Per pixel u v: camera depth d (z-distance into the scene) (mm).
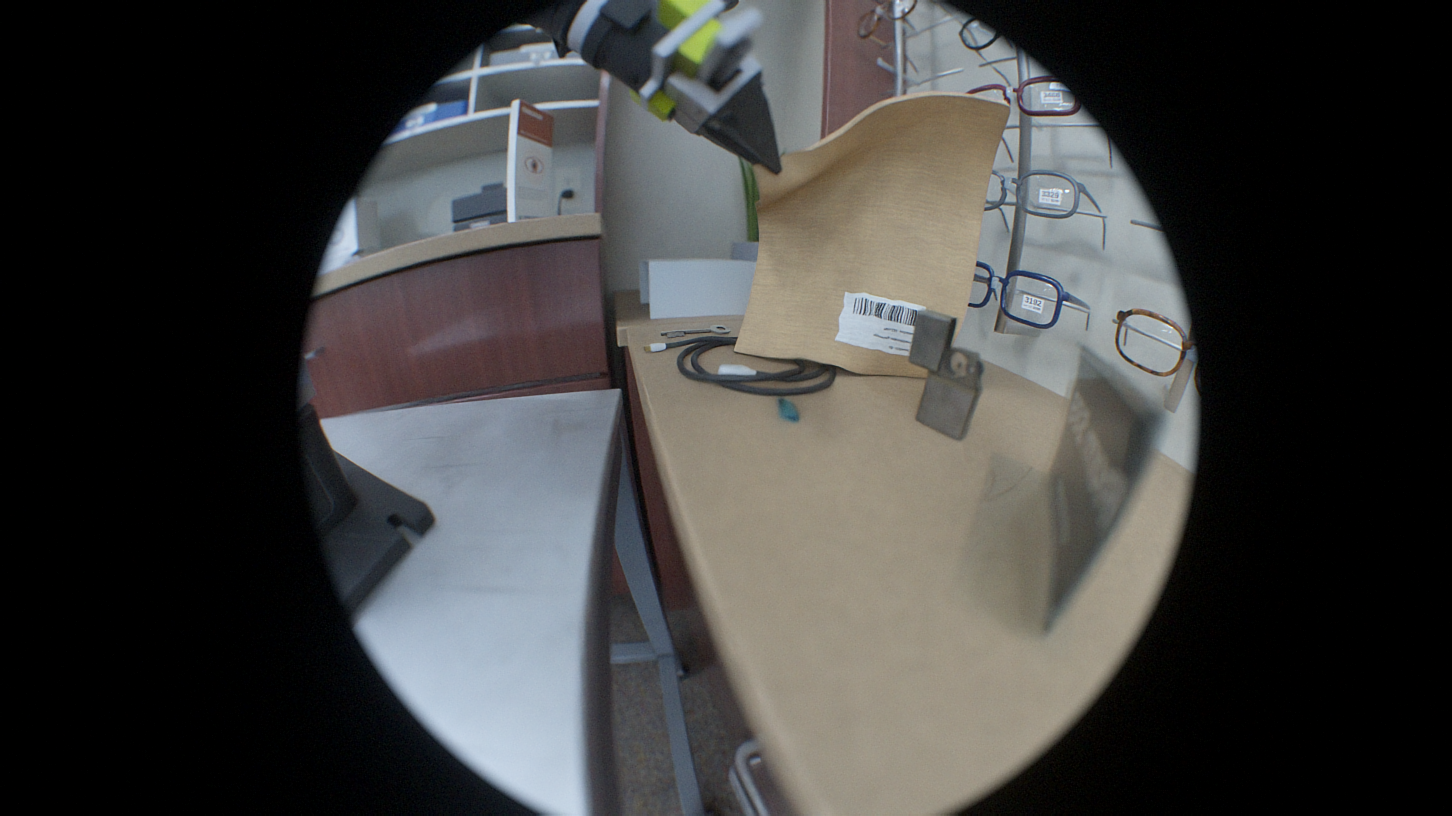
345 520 93
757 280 324
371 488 120
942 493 145
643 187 760
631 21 85
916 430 204
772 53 657
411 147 322
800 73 650
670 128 701
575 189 663
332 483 88
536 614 99
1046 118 205
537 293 381
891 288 258
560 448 203
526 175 325
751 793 90
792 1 542
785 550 115
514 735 55
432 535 118
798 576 105
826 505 138
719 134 163
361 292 245
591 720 74
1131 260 182
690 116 156
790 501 140
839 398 244
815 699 66
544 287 382
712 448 175
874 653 78
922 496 144
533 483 169
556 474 179
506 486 163
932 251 237
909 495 145
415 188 455
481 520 136
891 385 277
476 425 219
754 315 325
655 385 249
